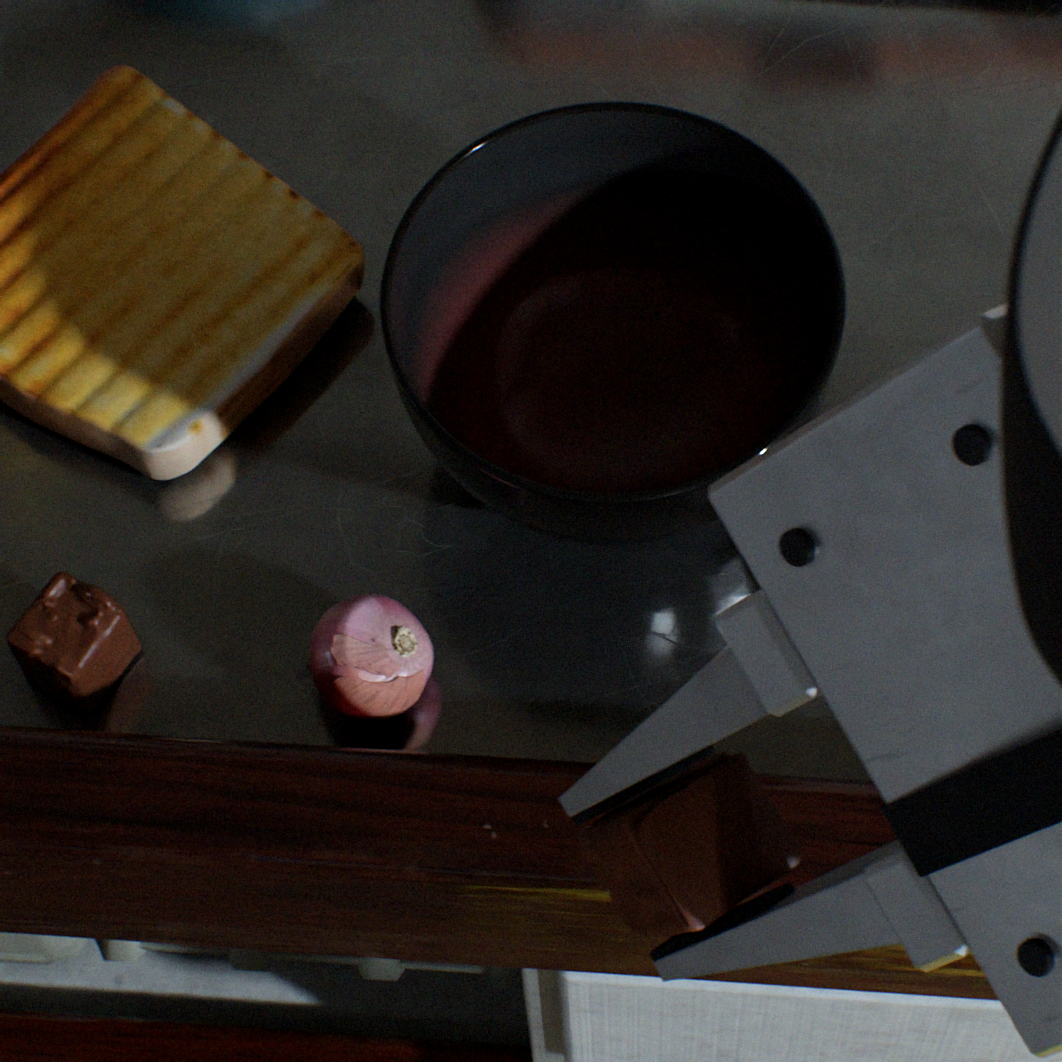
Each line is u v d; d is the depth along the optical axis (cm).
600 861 50.9
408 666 74.0
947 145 83.2
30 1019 102.8
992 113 83.6
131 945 103.9
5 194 81.3
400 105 84.6
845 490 42.6
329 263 79.7
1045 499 23.4
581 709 75.8
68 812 70.8
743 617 45.5
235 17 86.2
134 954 104.1
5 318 79.3
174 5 86.5
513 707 75.9
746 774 49.7
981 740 42.4
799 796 70.2
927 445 41.4
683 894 49.0
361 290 81.8
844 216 82.3
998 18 85.1
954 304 80.8
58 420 78.5
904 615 42.6
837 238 81.9
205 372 78.3
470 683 76.2
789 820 70.0
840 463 42.5
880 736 43.7
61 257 80.1
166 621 77.4
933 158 83.0
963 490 41.2
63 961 106.8
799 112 83.9
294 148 84.0
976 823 42.5
